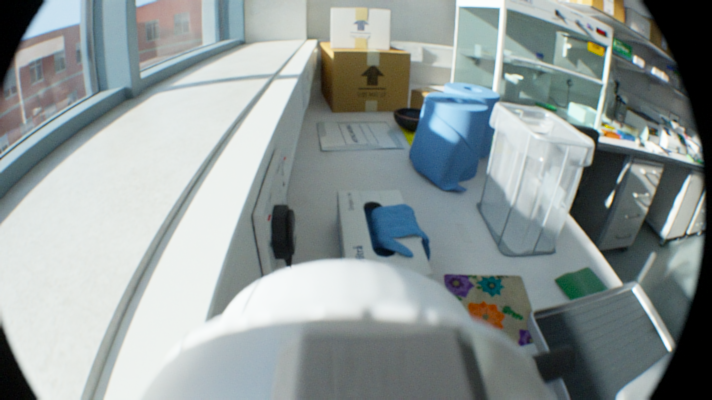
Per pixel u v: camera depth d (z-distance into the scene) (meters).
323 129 1.138
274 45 1.395
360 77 1.254
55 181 0.292
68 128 0.424
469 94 0.873
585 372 0.246
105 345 0.134
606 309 0.315
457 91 0.894
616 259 1.824
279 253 0.338
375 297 0.068
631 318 0.291
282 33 1.602
